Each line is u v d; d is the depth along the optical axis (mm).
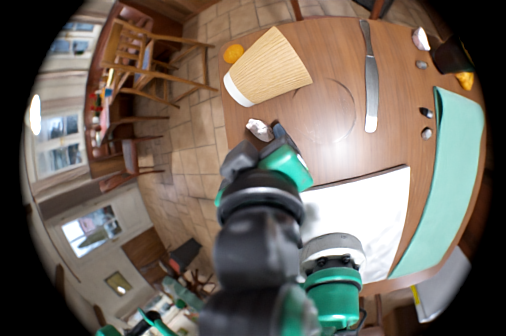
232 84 179
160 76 642
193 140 1299
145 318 98
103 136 864
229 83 181
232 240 56
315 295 141
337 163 221
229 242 56
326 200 225
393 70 133
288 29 184
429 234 138
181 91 1227
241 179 80
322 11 574
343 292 121
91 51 506
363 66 158
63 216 596
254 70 154
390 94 151
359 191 198
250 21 799
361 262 176
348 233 220
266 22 763
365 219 202
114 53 304
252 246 50
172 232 2057
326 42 169
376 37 123
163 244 2537
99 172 1428
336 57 172
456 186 90
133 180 2058
